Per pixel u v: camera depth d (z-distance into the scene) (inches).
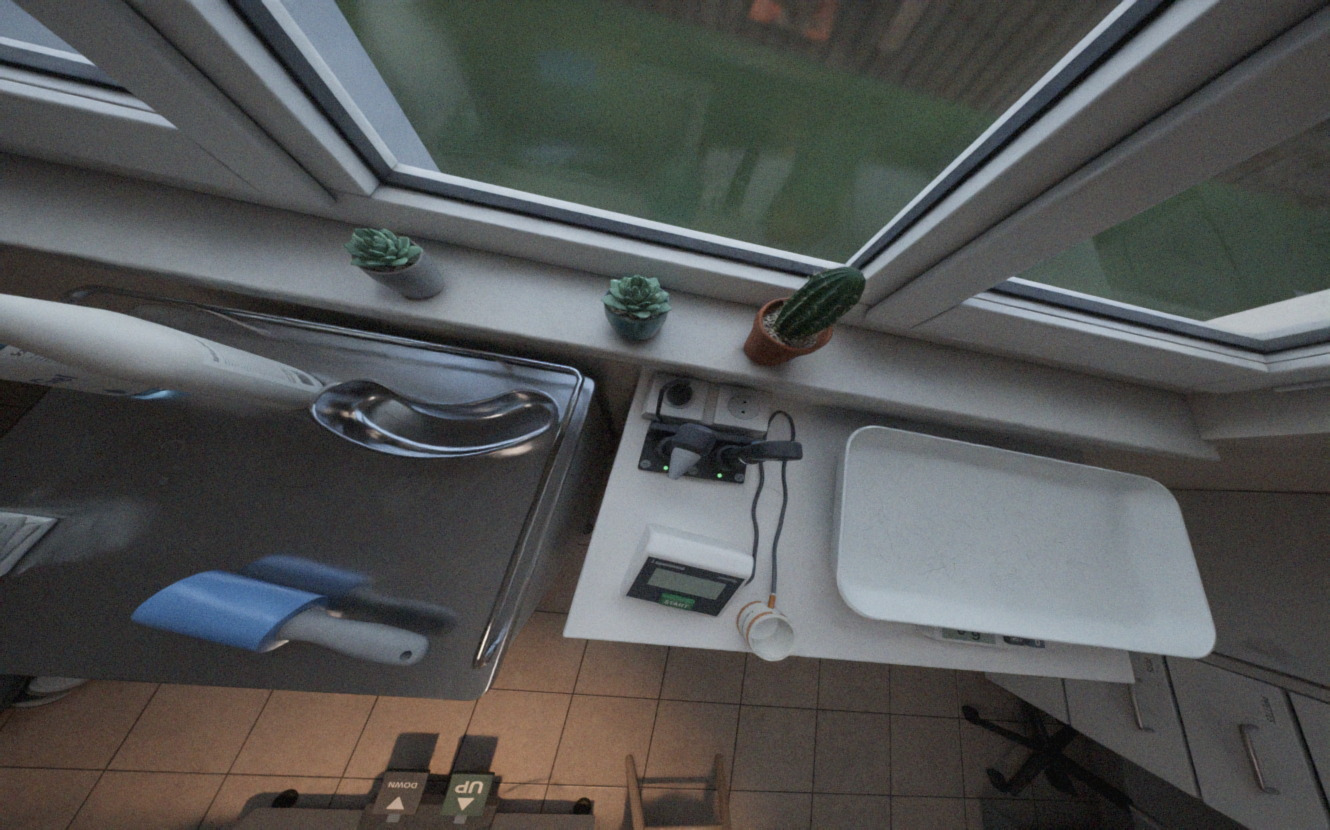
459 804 31.53
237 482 12.27
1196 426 17.91
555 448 12.81
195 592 9.83
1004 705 47.17
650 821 37.17
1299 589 26.04
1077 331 13.16
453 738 36.80
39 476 11.43
